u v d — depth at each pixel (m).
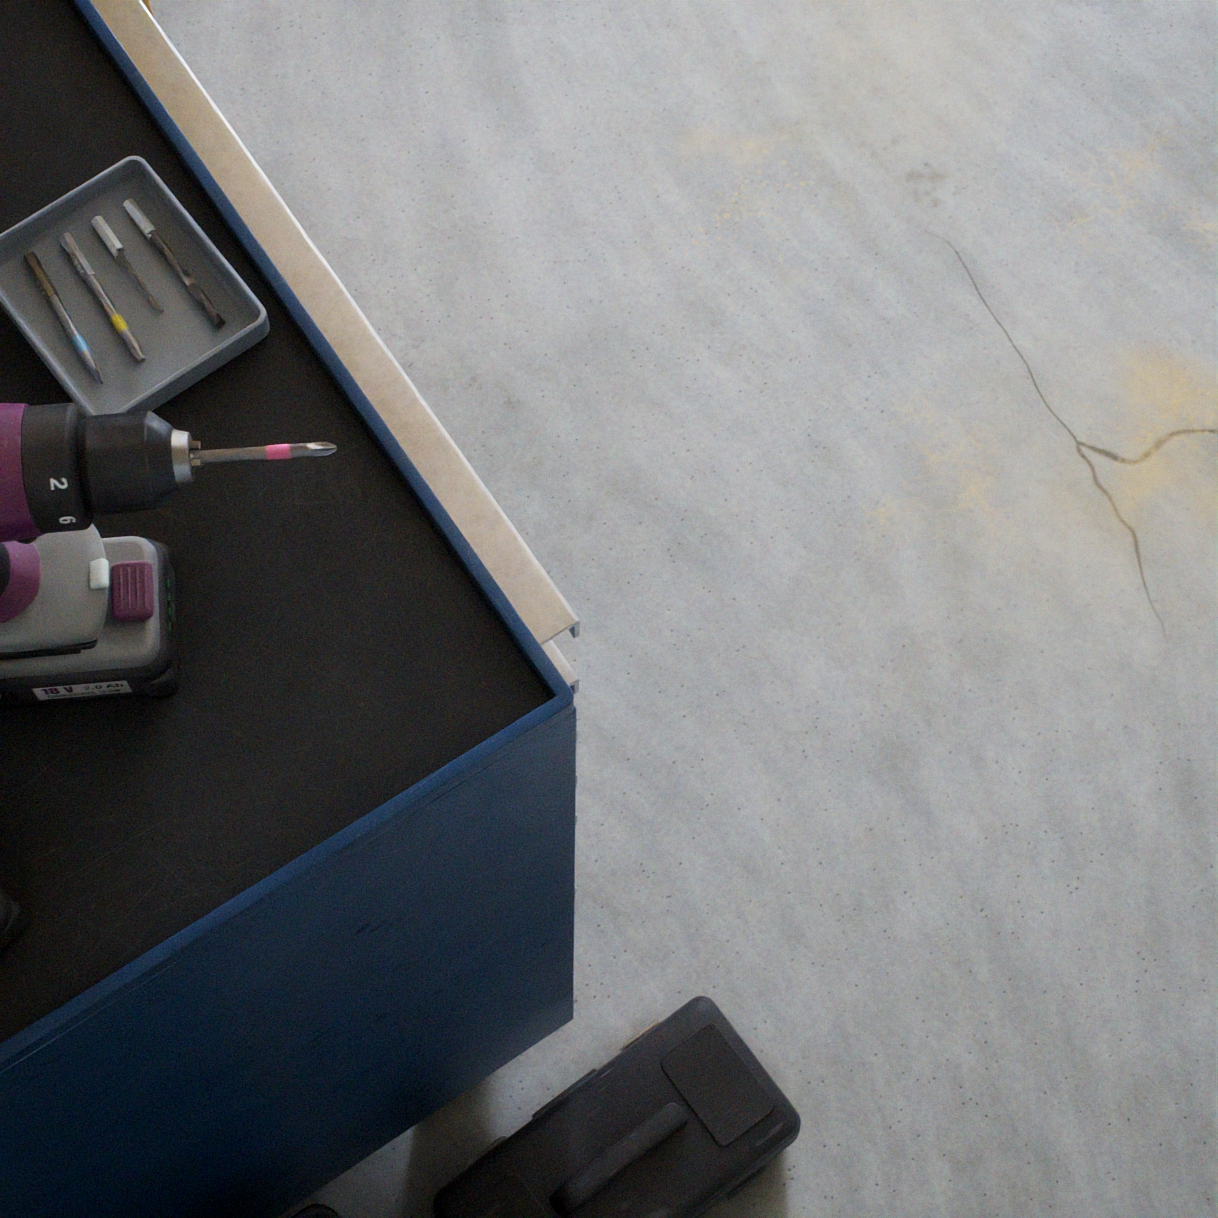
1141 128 2.381
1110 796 2.099
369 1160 1.961
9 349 1.181
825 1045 2.006
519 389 2.251
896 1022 2.015
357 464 1.159
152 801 1.088
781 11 2.430
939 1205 1.955
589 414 2.242
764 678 2.138
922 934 2.046
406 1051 1.573
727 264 2.310
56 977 1.055
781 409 2.248
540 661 1.109
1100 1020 2.019
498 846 1.249
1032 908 2.057
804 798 2.093
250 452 0.945
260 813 1.087
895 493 2.214
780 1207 1.952
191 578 1.133
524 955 1.542
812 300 2.296
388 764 1.098
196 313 1.188
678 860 2.068
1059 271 2.313
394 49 2.403
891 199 2.343
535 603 1.166
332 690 1.112
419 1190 1.952
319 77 2.388
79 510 0.926
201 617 1.125
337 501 1.151
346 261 2.304
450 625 1.126
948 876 2.067
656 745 2.110
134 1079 1.196
